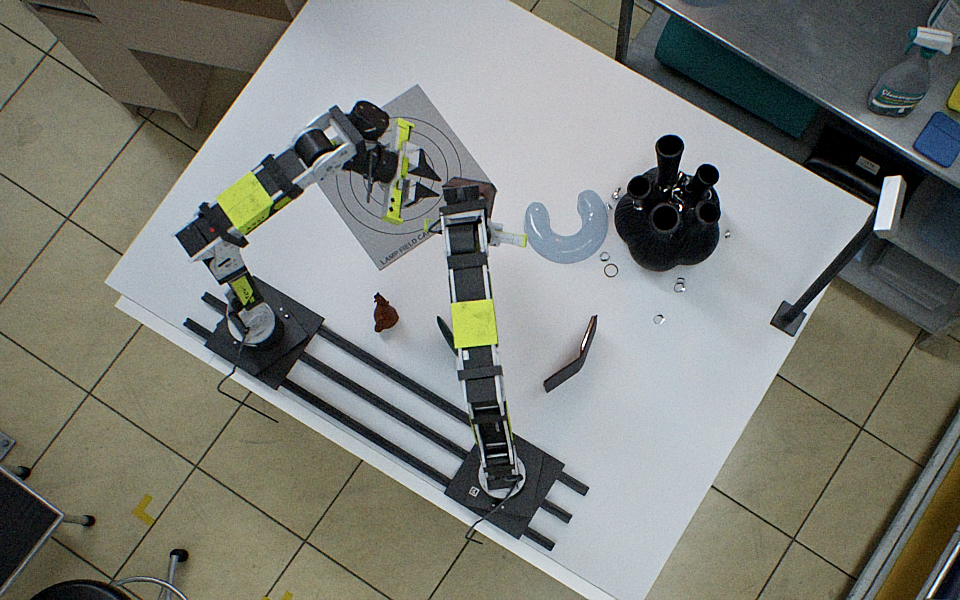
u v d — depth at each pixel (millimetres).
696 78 2339
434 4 2034
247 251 1936
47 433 2741
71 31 2420
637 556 1843
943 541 2459
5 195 2860
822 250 1952
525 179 1970
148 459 2732
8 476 2514
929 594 1843
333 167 1440
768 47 2035
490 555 2698
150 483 2720
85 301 2808
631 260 1943
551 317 1921
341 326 1912
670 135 1730
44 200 2859
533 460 1830
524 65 2013
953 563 1955
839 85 2023
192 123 2880
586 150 1982
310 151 1413
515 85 2005
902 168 2325
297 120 1985
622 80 2010
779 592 2691
